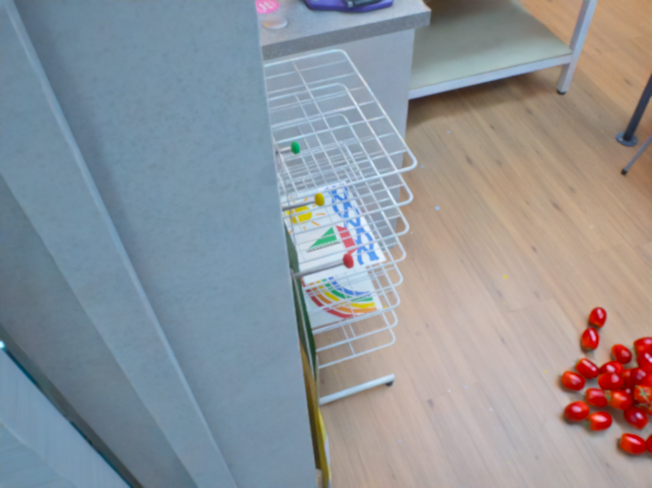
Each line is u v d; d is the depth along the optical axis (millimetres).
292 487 614
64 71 205
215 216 283
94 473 389
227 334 361
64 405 371
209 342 361
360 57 1465
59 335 309
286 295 351
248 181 273
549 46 2507
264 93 240
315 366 1016
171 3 200
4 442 286
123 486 449
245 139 254
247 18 213
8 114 197
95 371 344
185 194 266
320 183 1752
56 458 329
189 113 235
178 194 265
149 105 226
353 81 1513
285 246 317
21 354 320
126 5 195
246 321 357
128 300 288
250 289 335
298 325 1105
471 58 2462
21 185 219
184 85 225
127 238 274
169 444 446
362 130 1650
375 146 1713
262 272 327
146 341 318
